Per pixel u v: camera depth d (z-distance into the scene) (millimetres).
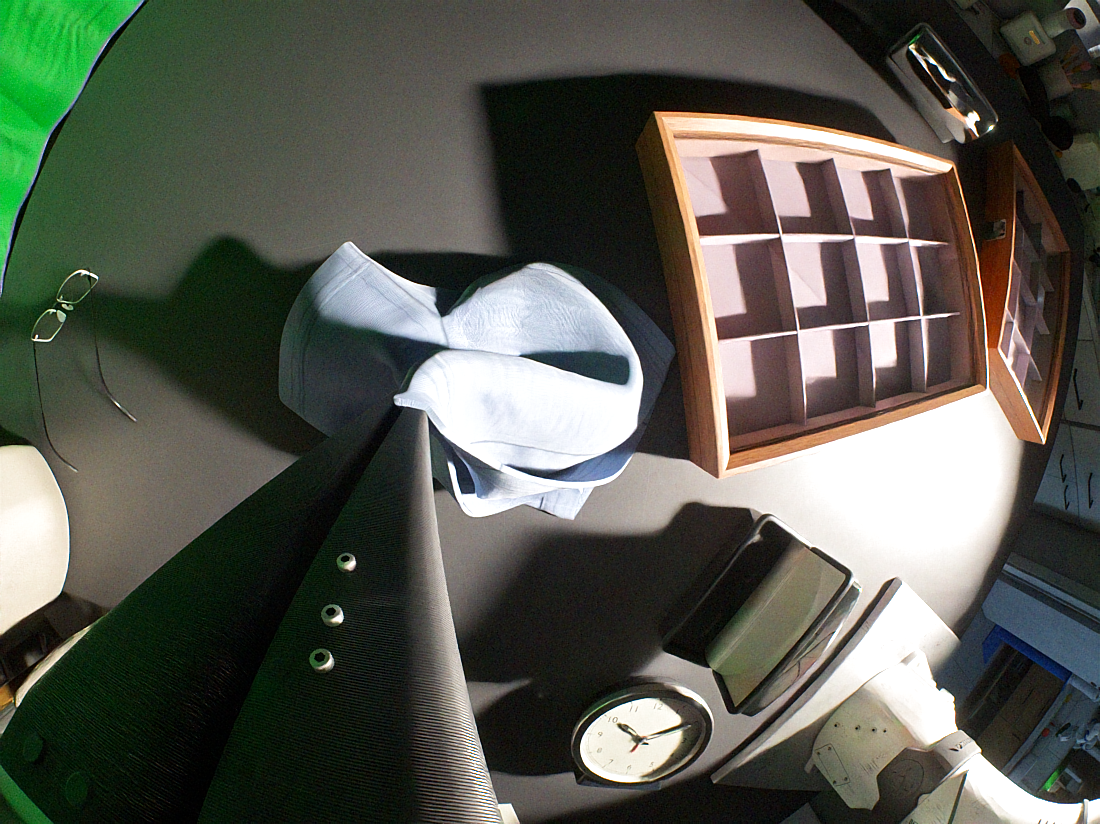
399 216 205
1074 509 636
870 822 706
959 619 280
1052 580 667
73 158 166
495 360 133
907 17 187
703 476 233
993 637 1410
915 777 146
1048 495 770
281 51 180
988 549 269
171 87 172
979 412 244
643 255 215
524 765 260
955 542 260
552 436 165
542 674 246
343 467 75
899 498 246
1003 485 259
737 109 204
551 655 244
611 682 250
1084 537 592
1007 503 264
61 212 174
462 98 197
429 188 204
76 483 210
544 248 212
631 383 171
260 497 62
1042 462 264
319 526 62
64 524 203
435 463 160
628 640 245
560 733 255
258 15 170
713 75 200
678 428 228
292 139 193
